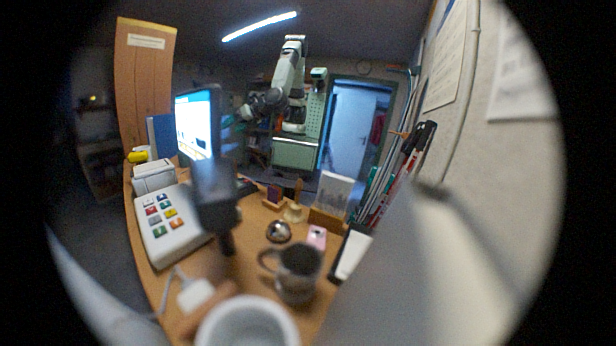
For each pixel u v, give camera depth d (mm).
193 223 335
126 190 419
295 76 601
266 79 2261
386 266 91
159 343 114
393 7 614
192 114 315
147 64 559
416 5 507
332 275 297
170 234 278
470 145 201
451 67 294
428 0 421
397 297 53
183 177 634
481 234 64
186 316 121
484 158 154
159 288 190
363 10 751
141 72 552
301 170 836
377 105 2844
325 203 459
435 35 434
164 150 742
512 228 75
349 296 147
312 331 198
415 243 65
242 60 2359
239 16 967
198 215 174
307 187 808
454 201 115
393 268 77
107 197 1189
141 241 266
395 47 1149
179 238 278
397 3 562
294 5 823
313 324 212
